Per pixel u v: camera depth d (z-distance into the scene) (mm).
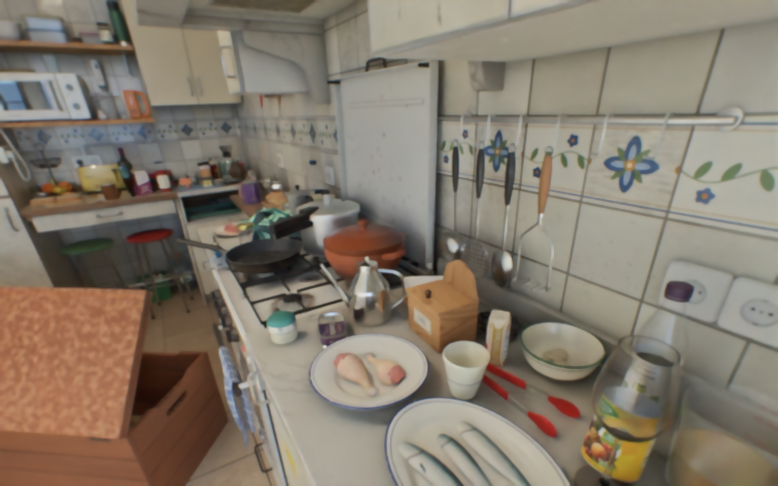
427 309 791
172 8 1014
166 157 2969
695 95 526
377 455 566
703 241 560
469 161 939
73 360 1269
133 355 1247
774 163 477
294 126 1981
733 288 534
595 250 711
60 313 1313
